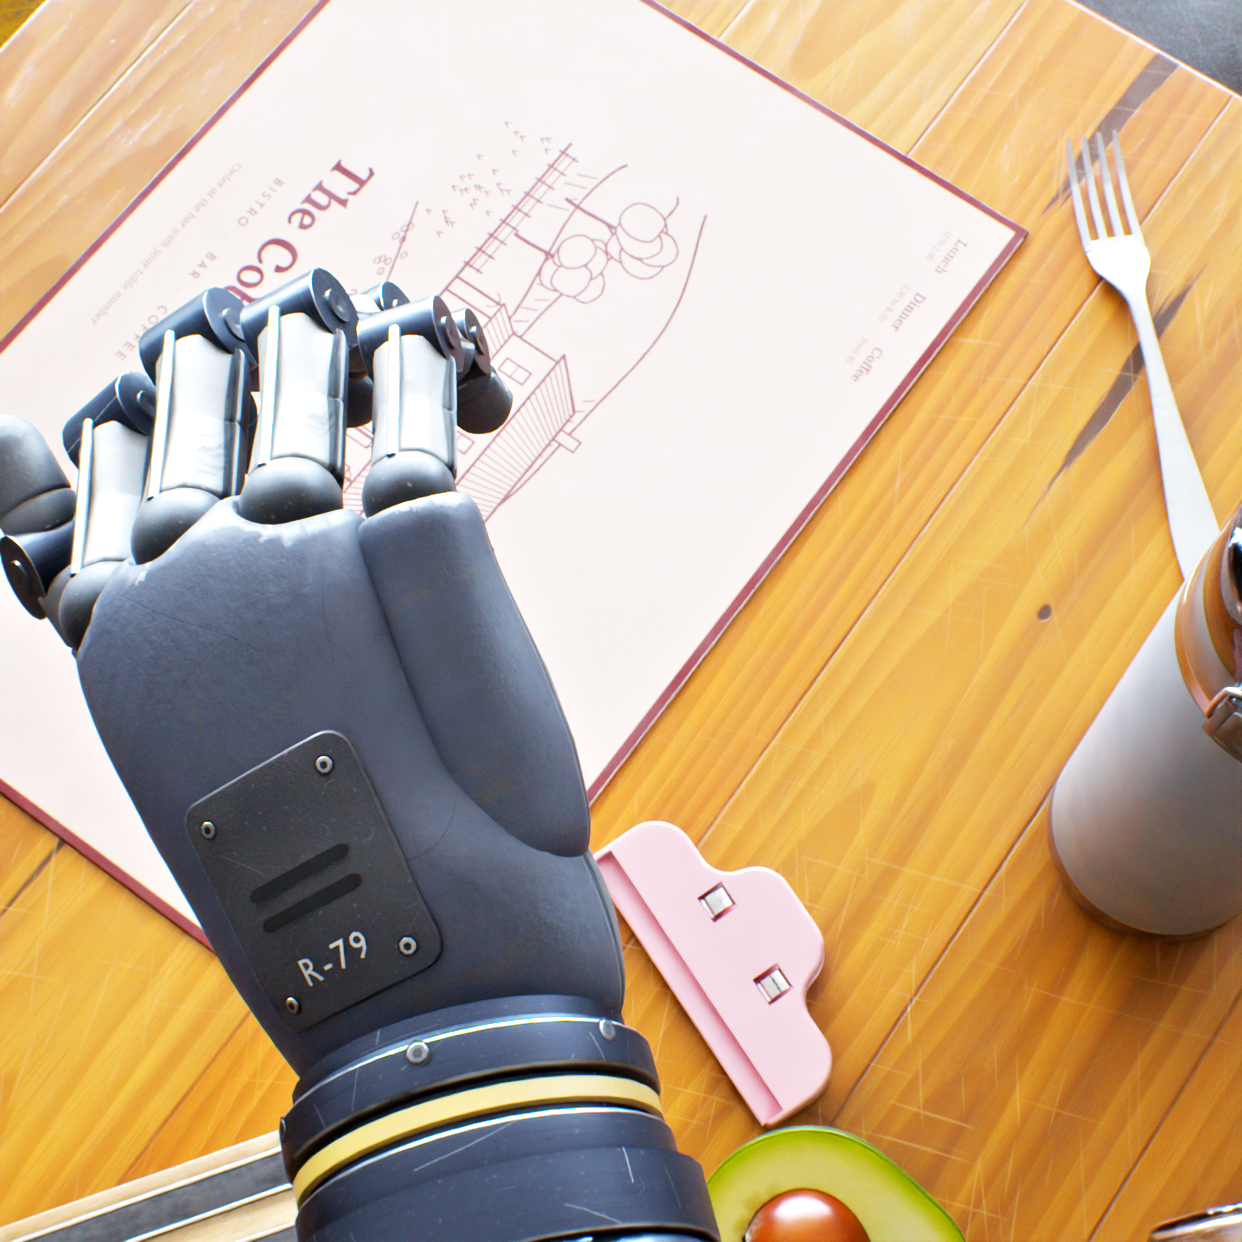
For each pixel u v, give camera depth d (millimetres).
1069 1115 821
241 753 370
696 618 883
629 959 838
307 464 378
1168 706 684
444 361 394
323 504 376
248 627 369
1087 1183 813
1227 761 670
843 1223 756
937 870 852
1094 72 977
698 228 944
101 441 417
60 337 921
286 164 951
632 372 920
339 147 954
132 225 939
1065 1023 833
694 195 950
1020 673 880
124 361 917
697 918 827
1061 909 848
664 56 973
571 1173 336
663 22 979
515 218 944
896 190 952
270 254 936
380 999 363
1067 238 948
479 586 368
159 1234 776
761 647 882
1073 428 917
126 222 940
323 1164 350
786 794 861
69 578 402
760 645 882
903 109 969
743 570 891
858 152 958
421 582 365
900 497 905
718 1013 822
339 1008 366
